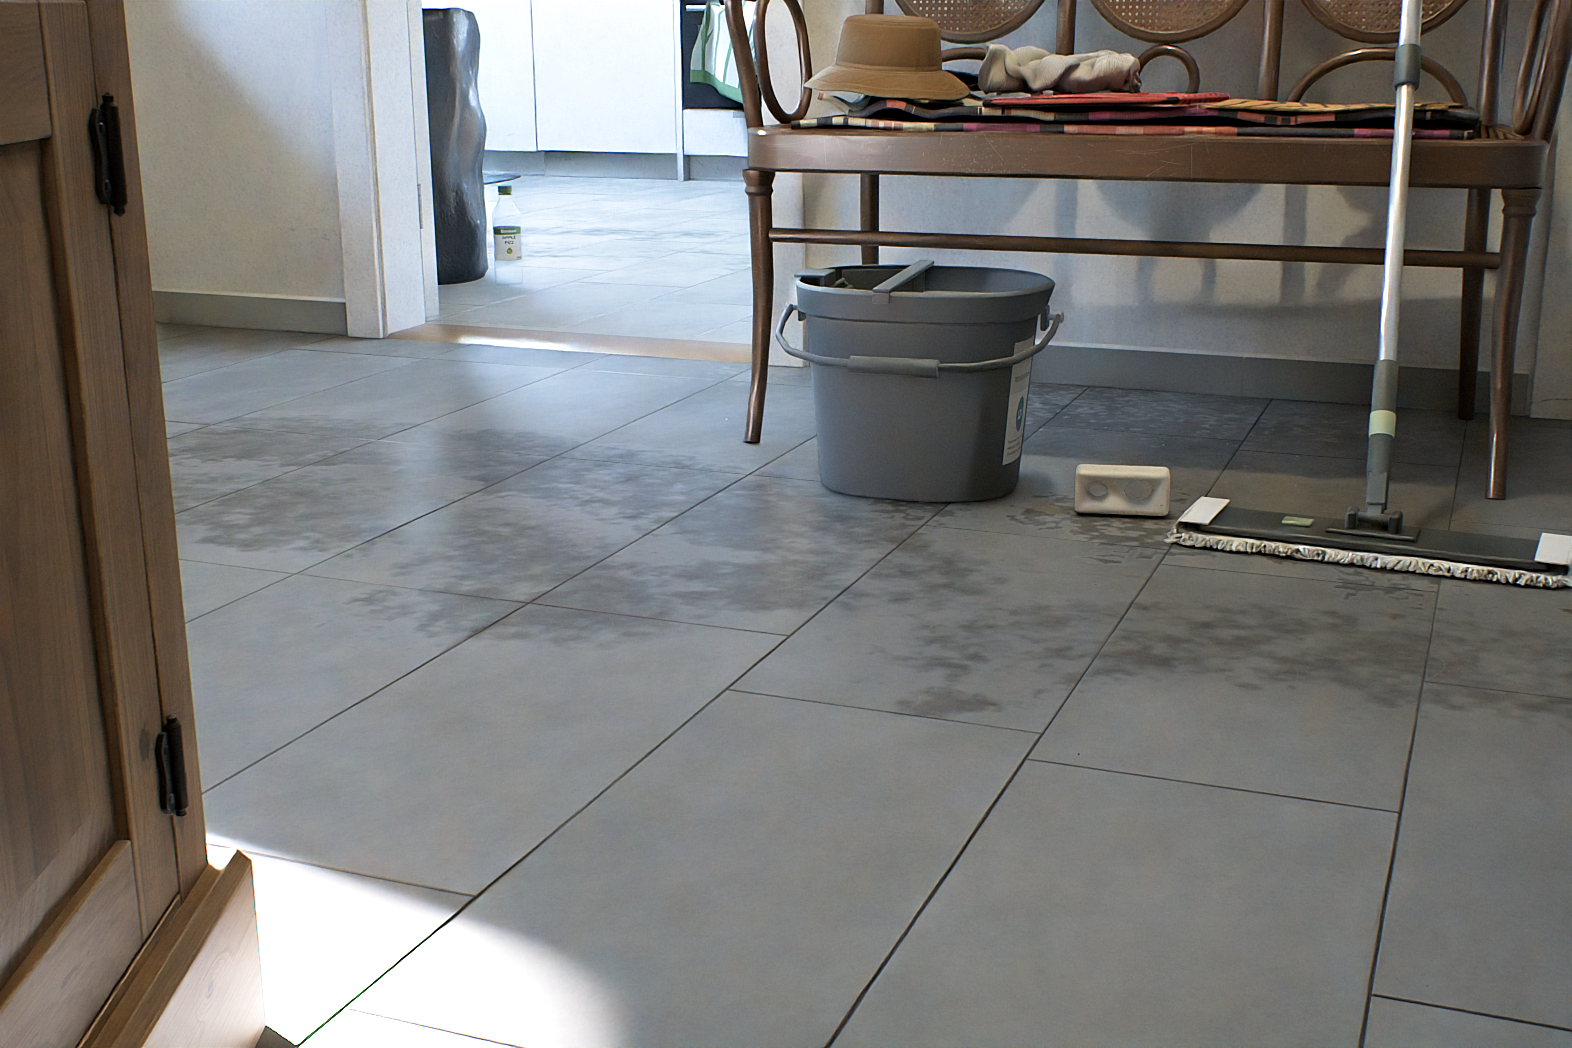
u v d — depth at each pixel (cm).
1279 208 286.2
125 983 92.7
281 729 158.6
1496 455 231.1
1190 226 292.1
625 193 646.8
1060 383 305.7
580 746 154.5
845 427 232.3
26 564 81.1
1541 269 274.3
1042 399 293.9
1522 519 222.5
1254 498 232.9
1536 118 224.3
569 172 713.9
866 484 233.3
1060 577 200.4
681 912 125.7
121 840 93.7
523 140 711.7
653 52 682.2
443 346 344.7
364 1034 110.8
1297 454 256.2
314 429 275.2
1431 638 180.3
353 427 276.4
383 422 279.7
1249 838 136.5
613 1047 109.2
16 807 79.7
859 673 171.4
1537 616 186.5
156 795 97.7
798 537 216.4
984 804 142.7
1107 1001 114.0
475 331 356.0
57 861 84.5
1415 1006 113.3
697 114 681.8
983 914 125.2
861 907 126.3
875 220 294.3
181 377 315.9
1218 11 270.1
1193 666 172.8
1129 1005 113.6
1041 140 239.3
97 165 89.6
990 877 130.6
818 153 250.1
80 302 87.5
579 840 136.8
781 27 307.2
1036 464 251.1
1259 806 142.0
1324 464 250.3
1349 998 114.2
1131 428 272.8
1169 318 297.0
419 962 119.2
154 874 97.2
